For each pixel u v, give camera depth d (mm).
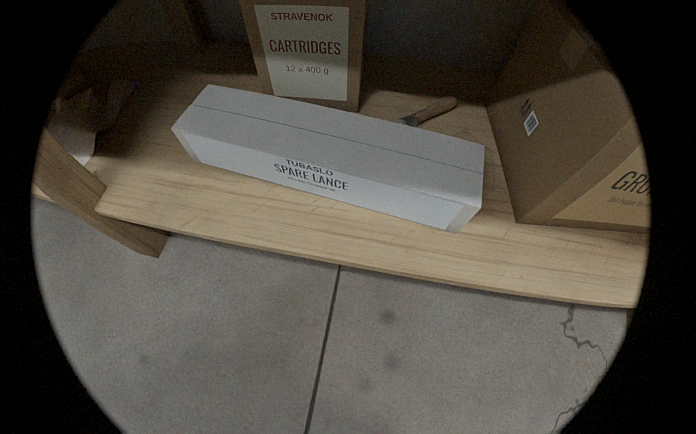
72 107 484
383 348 572
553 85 354
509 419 496
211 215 450
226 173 491
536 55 391
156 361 549
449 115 565
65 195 390
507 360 554
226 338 578
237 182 481
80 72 684
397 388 534
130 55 698
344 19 397
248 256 668
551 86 358
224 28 701
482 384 533
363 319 600
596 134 276
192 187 476
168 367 544
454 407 514
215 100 455
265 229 438
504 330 585
